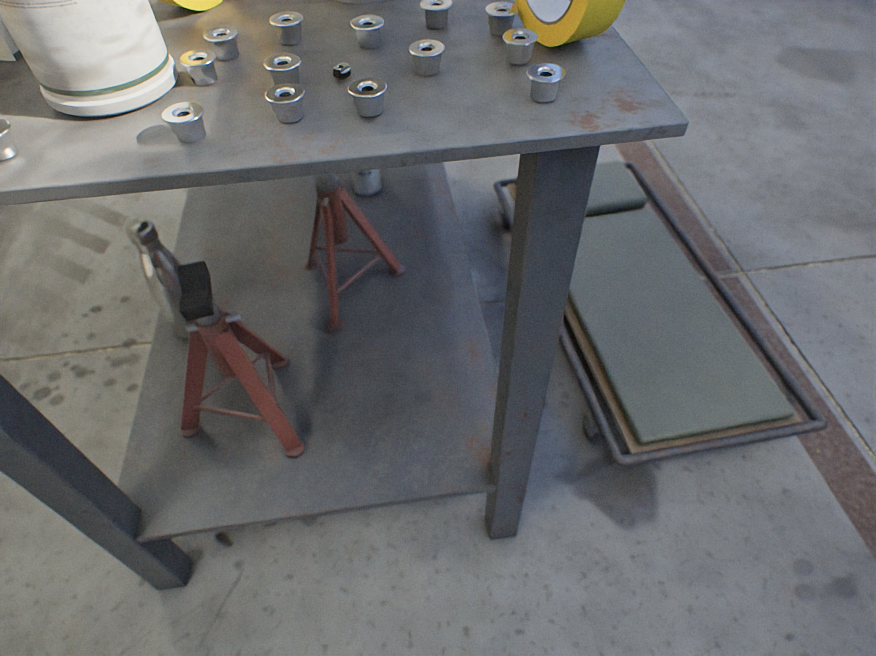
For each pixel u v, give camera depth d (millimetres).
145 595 1004
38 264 1568
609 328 1232
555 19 450
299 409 988
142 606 993
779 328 1346
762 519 1057
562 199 473
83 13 363
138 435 965
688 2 2552
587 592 984
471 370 1030
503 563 1019
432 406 983
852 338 1321
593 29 432
